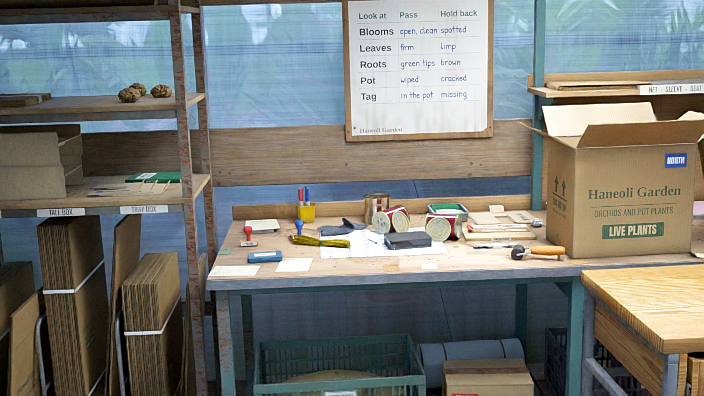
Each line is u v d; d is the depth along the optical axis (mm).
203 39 3161
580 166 2516
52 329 2860
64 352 2881
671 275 2122
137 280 2869
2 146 2731
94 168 3223
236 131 3216
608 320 2102
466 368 2875
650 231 2583
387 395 3006
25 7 2654
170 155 3225
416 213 3267
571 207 2561
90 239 3037
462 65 3188
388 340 3160
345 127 3223
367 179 3280
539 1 3086
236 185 3262
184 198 2717
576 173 2520
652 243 2593
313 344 3139
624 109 2823
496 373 2827
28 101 2737
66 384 2907
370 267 2555
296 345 3135
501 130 3261
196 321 2813
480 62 3189
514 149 3279
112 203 2709
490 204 3272
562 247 2555
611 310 2015
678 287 2026
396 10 3133
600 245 2577
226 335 2551
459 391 2753
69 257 2804
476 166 3288
